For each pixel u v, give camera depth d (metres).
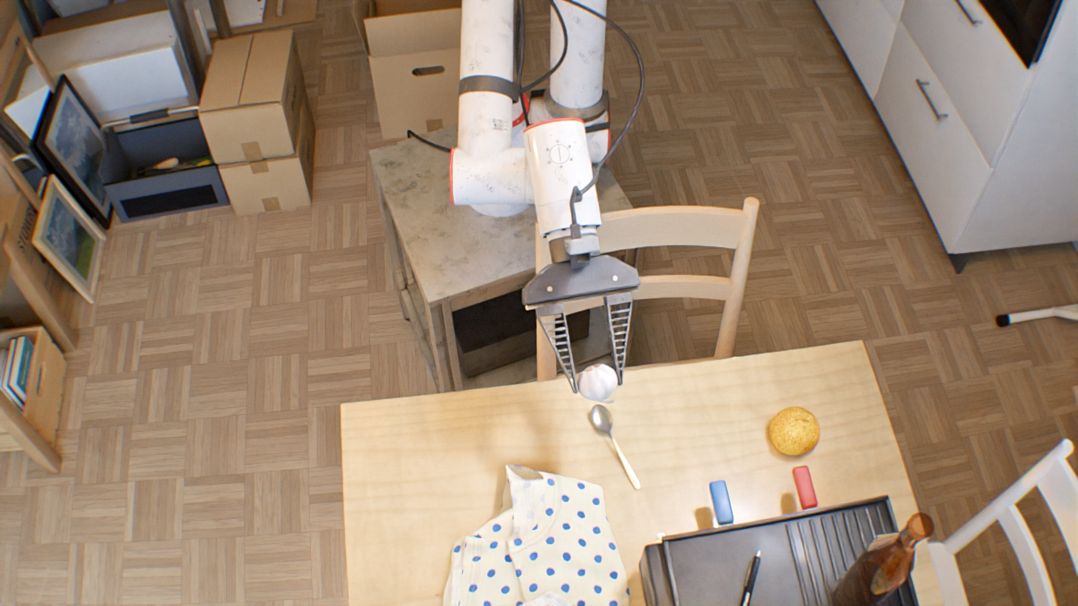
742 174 2.566
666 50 2.888
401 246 2.038
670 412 1.279
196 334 2.255
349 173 2.572
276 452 2.064
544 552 1.125
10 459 2.026
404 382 2.176
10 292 2.144
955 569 1.423
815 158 2.609
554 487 1.178
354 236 2.437
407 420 1.273
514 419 1.274
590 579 1.124
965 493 1.981
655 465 1.232
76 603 1.817
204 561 1.899
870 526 1.069
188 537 1.931
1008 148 1.939
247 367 2.198
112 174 2.410
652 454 1.241
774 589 1.029
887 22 2.415
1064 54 1.689
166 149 2.557
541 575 1.117
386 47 2.358
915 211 2.494
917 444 2.062
